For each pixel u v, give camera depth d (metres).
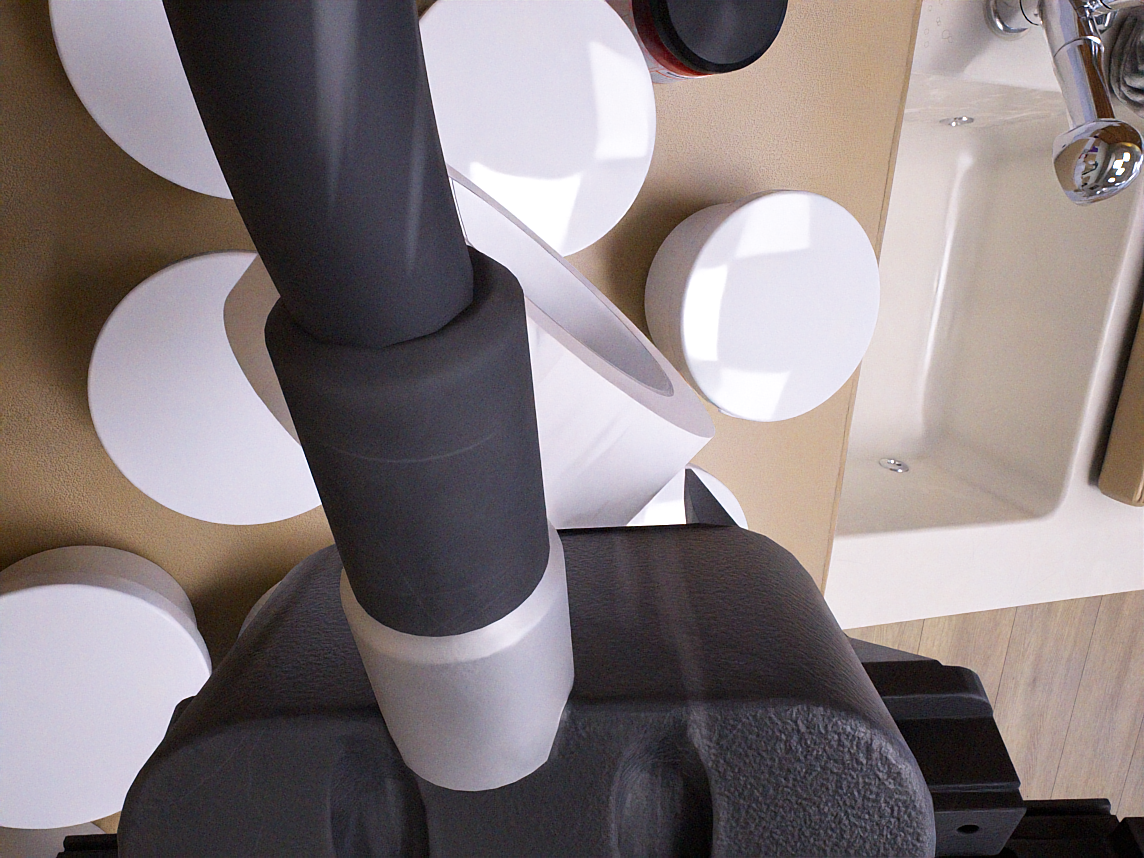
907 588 0.879
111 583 0.378
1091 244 0.879
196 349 0.356
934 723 0.131
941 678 0.130
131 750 0.394
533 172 0.380
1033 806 0.141
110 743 0.389
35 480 0.413
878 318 1.005
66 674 0.374
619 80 0.383
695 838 0.052
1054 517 0.925
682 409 0.196
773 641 0.052
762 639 0.053
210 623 0.462
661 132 0.468
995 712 1.947
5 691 0.367
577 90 0.377
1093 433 0.908
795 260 0.438
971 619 1.833
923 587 0.887
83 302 0.400
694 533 0.068
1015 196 0.947
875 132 0.518
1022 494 0.956
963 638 1.841
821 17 0.481
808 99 0.492
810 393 0.467
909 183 0.966
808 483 0.575
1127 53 0.768
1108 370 0.889
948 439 1.044
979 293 0.994
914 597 0.886
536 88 0.371
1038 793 2.088
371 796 0.051
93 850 0.143
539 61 0.368
